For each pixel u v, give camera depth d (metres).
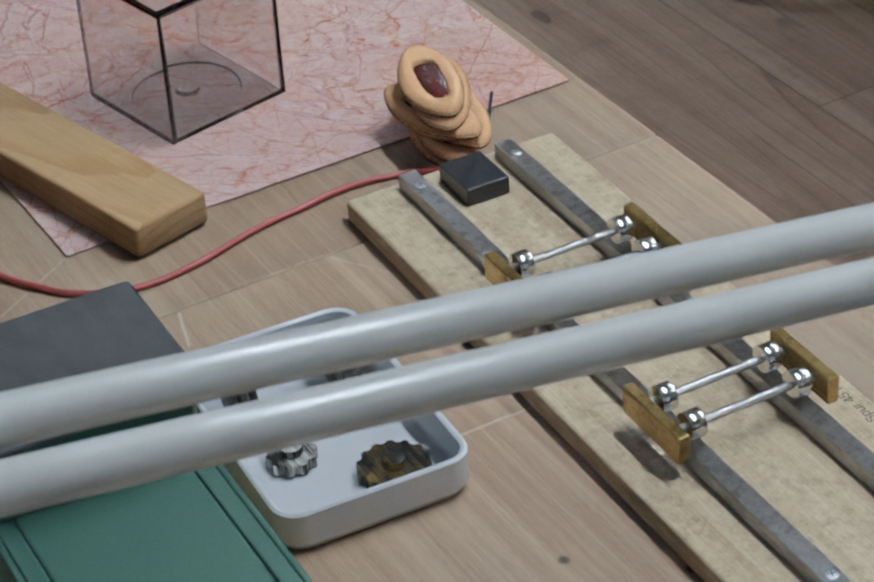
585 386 1.061
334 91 1.307
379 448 1.037
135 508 0.924
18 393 0.349
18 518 0.922
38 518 0.922
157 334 0.952
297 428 0.352
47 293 1.165
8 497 0.331
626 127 1.263
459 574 0.981
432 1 1.386
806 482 0.998
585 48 2.959
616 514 1.007
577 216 1.159
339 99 1.300
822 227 0.418
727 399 1.047
